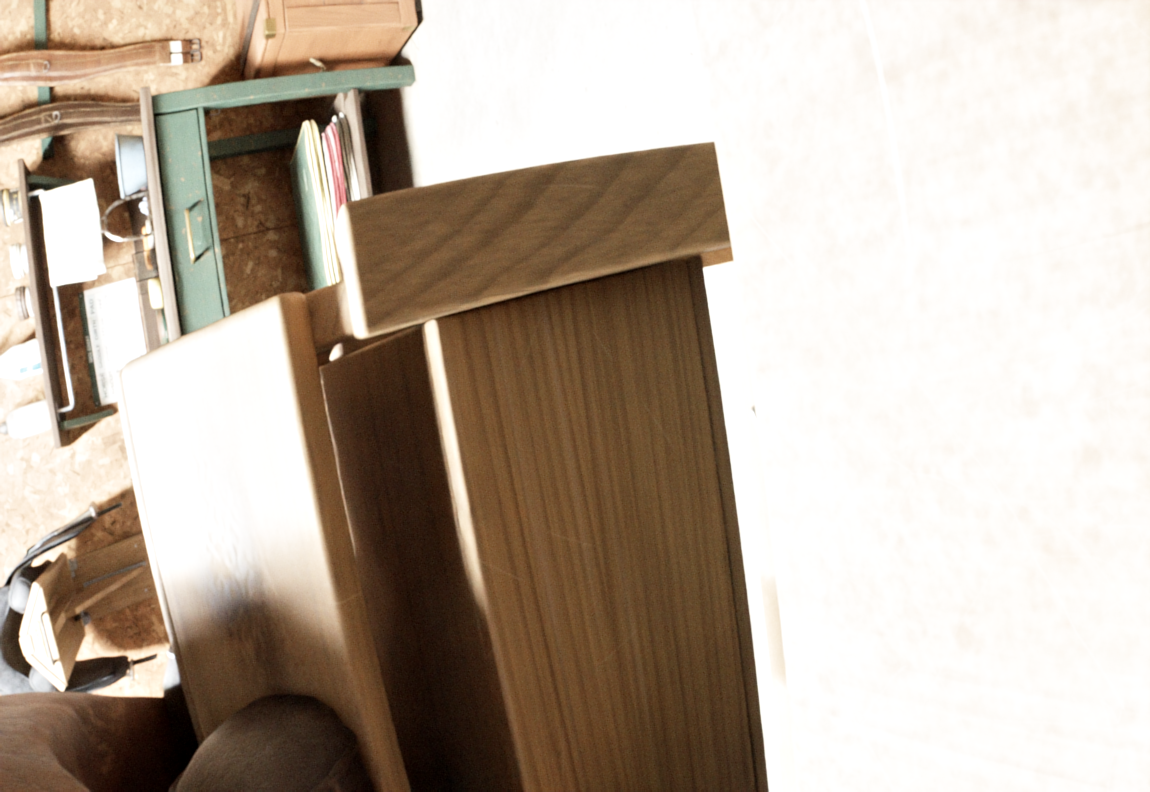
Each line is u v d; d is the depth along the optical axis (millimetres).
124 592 1835
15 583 1307
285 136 2150
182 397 260
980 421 69
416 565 330
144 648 1880
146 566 1882
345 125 1966
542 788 277
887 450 81
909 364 76
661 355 322
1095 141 53
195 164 1618
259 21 1668
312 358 250
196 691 283
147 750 340
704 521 337
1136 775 57
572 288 293
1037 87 57
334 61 1931
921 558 79
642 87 1211
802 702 100
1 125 1566
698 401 336
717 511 343
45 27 1676
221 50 2062
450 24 1770
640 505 312
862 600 87
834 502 89
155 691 1891
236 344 246
